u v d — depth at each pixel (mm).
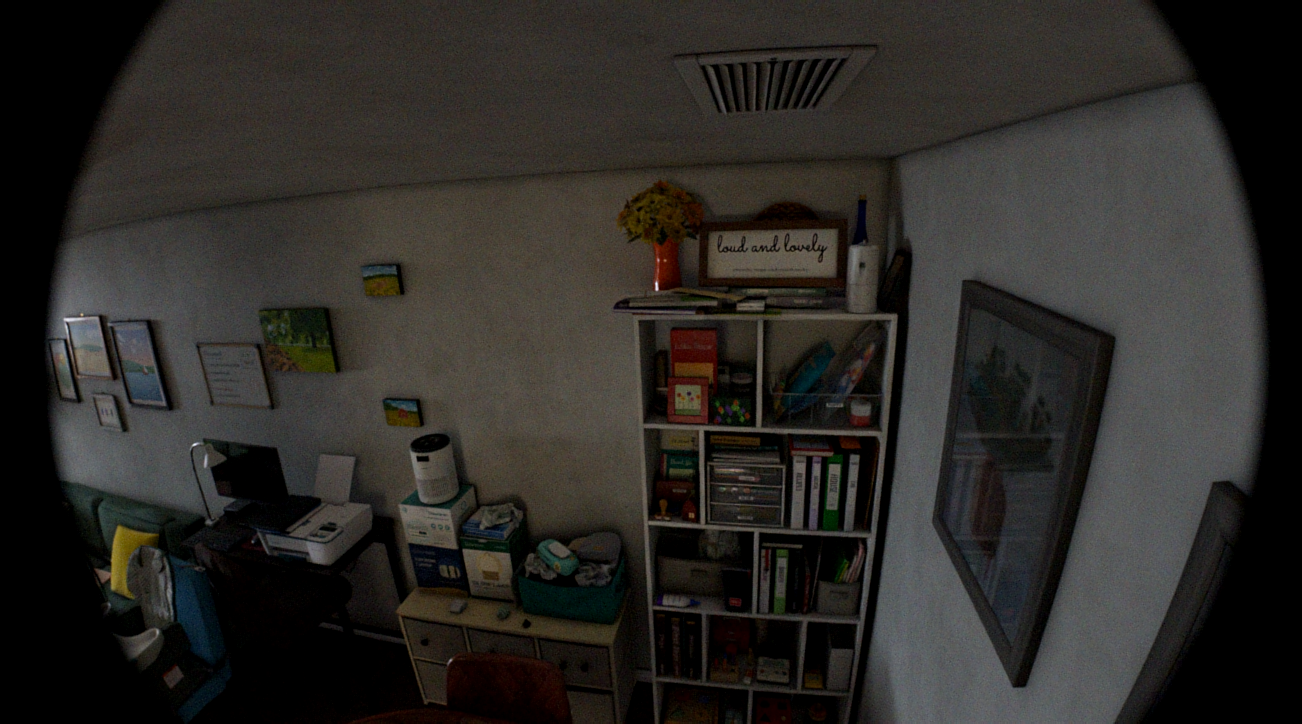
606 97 643
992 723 876
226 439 2655
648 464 1905
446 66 456
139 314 2549
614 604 2182
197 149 711
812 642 2193
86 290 2603
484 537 2247
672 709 2264
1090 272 672
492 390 2269
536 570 2192
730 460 1805
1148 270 551
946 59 475
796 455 1726
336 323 2318
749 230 1720
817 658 2133
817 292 1668
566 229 2019
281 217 2222
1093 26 340
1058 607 714
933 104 718
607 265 2031
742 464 1790
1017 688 805
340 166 1198
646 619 2470
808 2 338
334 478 2470
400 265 2182
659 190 1743
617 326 2092
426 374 2305
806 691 2009
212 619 1980
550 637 2123
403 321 2253
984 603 930
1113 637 573
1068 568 699
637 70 517
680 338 1764
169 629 1802
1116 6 290
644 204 1717
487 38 388
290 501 2348
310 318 2303
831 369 1938
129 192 1097
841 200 1823
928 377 1381
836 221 1635
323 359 2351
